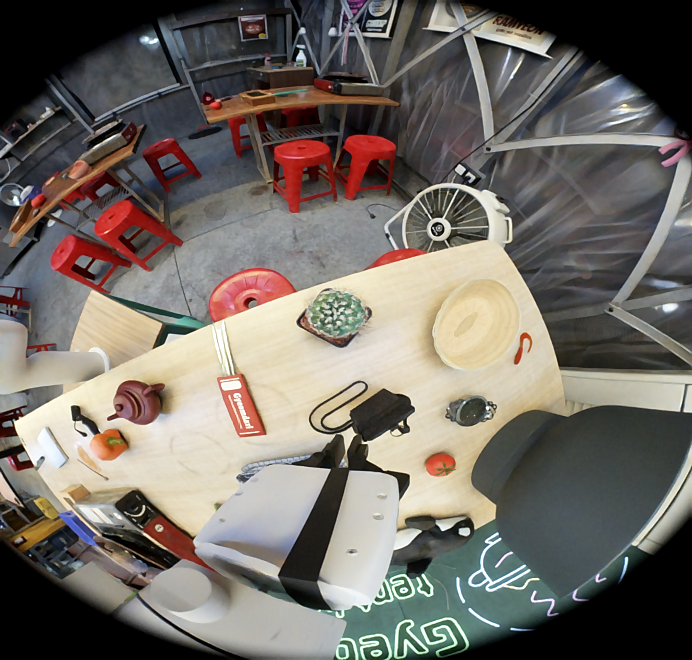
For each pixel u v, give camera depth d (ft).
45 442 0.666
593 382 1.206
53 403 0.815
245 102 1.532
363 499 0.266
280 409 1.019
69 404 0.848
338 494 0.276
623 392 0.832
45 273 3.115
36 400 2.518
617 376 0.944
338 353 1.083
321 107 3.406
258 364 1.045
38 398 2.552
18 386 0.388
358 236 3.868
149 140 3.510
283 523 0.197
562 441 0.554
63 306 3.108
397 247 3.789
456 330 1.140
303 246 3.754
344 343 0.890
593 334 2.857
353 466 0.427
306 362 1.065
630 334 1.913
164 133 3.551
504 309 1.103
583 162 1.736
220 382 0.976
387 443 1.029
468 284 1.028
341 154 3.187
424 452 1.032
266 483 0.326
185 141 4.189
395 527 0.208
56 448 0.686
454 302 1.142
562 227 3.732
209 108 1.523
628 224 1.755
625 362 2.088
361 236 3.873
